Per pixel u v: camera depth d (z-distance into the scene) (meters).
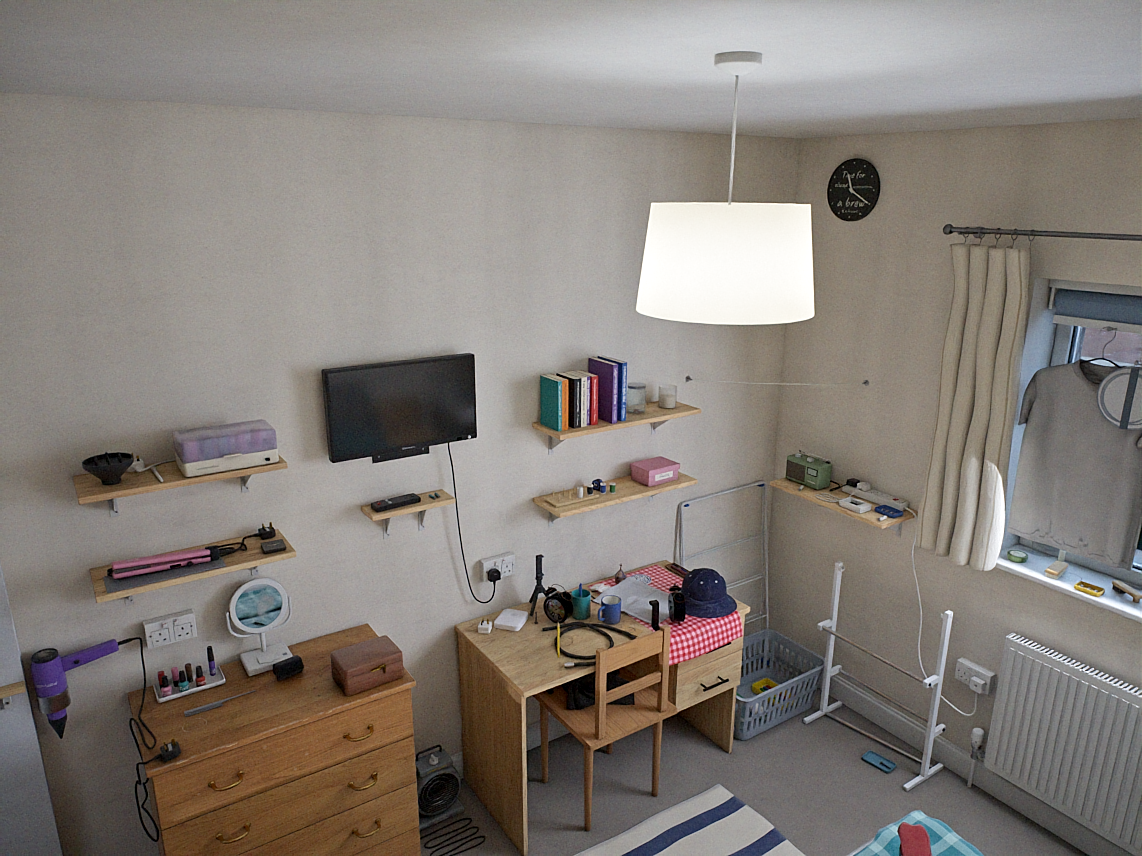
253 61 1.555
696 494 3.879
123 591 2.334
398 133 2.677
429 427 2.916
